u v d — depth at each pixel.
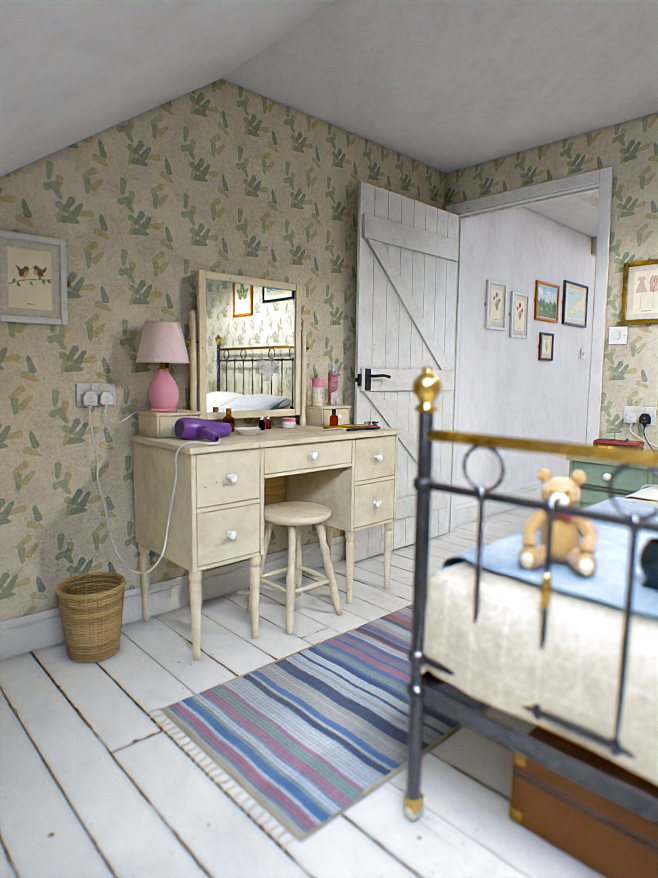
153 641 2.101
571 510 0.945
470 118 2.687
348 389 3.018
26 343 1.930
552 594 1.089
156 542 2.097
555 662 0.984
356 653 2.025
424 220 3.170
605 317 2.797
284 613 2.370
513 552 1.304
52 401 2.005
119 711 1.656
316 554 2.935
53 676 1.839
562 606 1.030
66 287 1.985
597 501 2.516
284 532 2.797
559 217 4.339
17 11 0.660
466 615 1.120
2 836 1.186
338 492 2.464
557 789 1.171
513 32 1.990
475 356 3.820
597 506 1.752
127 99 1.667
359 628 2.227
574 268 4.740
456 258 3.375
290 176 2.638
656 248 2.613
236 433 2.307
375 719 1.633
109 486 2.173
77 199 2.002
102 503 2.160
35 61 0.878
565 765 0.980
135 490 2.207
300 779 1.381
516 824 1.248
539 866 1.136
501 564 1.223
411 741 1.228
